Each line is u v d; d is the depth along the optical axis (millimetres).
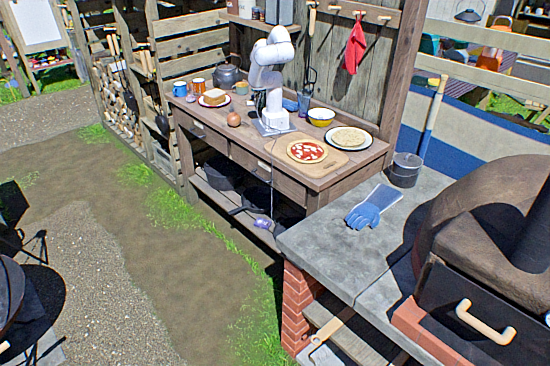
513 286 876
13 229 2660
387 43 1673
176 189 2967
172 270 2352
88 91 4648
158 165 3125
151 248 2505
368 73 1810
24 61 4373
